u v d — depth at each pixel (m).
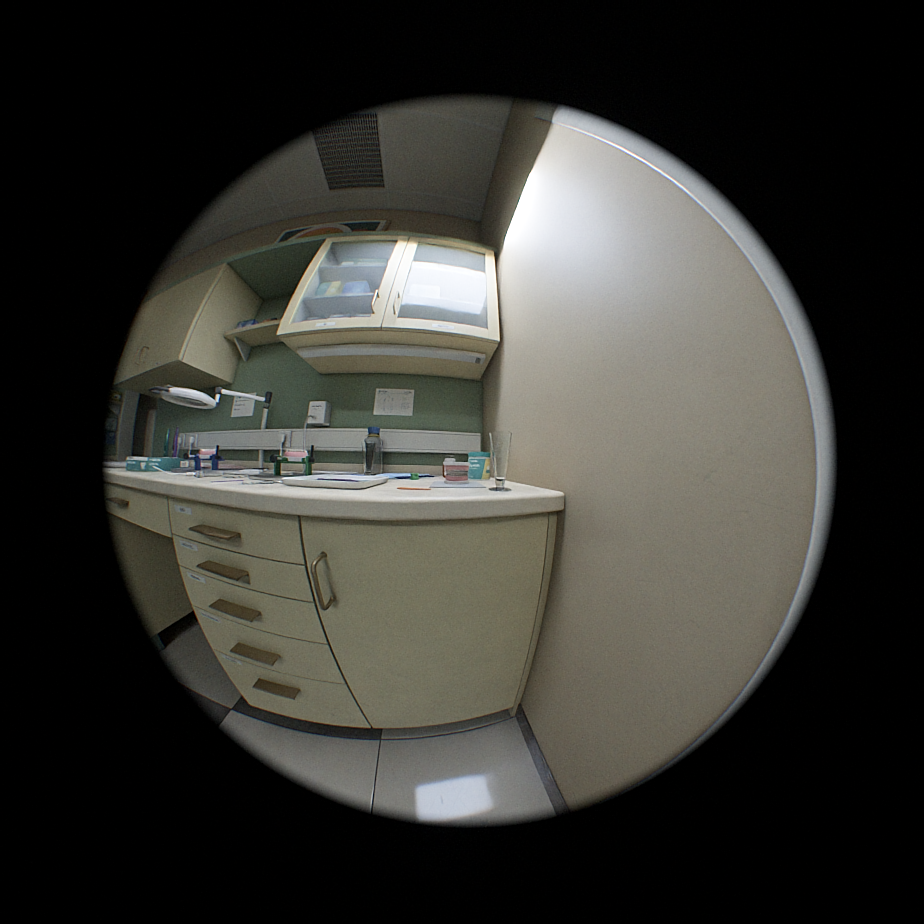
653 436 0.146
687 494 0.108
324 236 0.392
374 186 0.533
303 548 0.211
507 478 0.573
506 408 0.589
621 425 0.188
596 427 0.231
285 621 0.182
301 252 0.411
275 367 0.630
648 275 0.105
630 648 0.119
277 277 0.476
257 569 0.178
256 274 0.395
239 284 0.370
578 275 0.210
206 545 0.144
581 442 0.262
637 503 0.163
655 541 0.134
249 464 0.585
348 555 0.226
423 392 0.830
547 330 0.331
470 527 0.273
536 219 0.271
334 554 0.220
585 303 0.214
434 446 0.781
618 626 0.147
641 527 0.154
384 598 0.235
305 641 0.188
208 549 0.145
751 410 0.052
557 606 0.274
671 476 0.125
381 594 0.234
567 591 0.258
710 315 0.064
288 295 0.619
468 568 0.270
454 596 0.263
